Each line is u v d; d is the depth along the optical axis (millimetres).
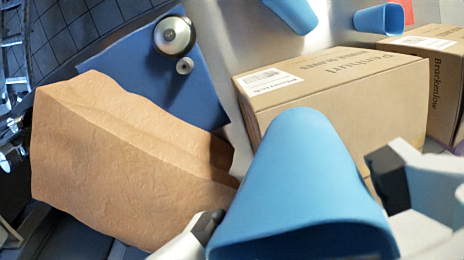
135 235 305
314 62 281
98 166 236
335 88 171
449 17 371
